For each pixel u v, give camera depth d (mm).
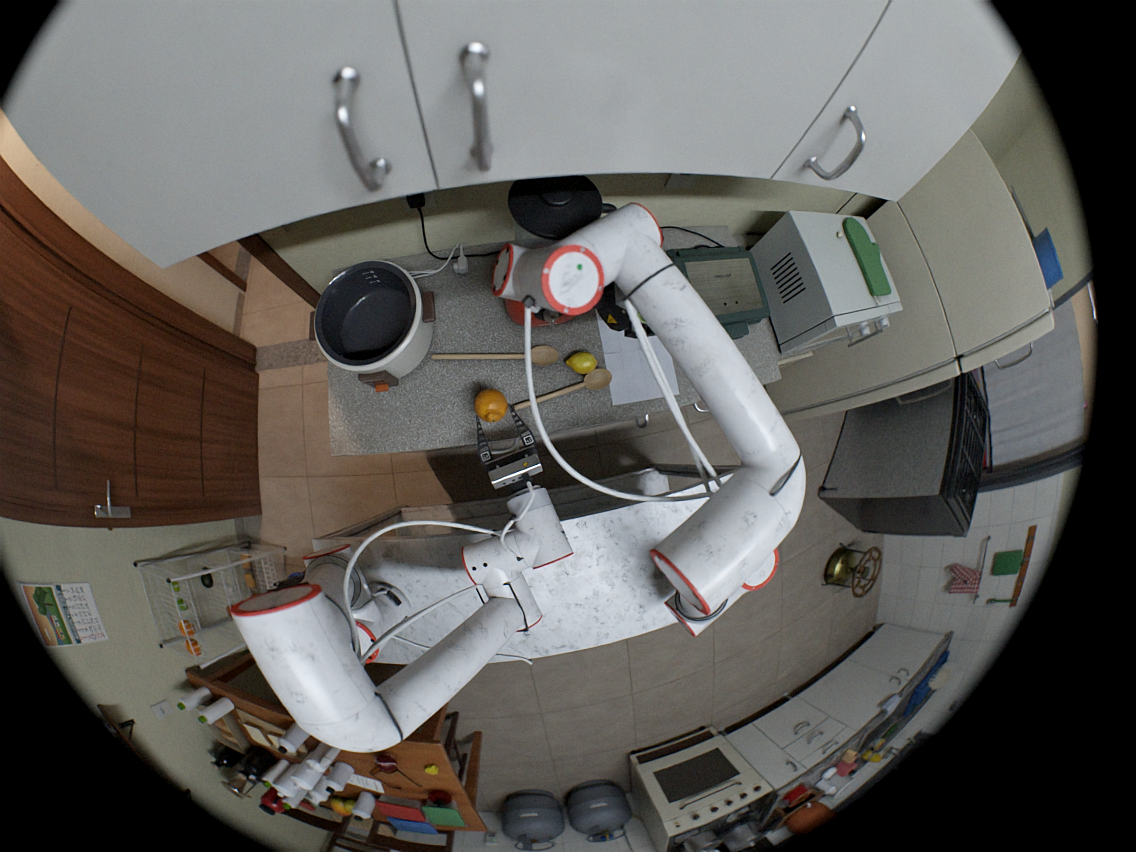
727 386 374
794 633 1203
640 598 707
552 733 1065
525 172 322
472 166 303
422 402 813
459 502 1416
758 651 1192
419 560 732
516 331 874
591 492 1406
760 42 176
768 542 296
